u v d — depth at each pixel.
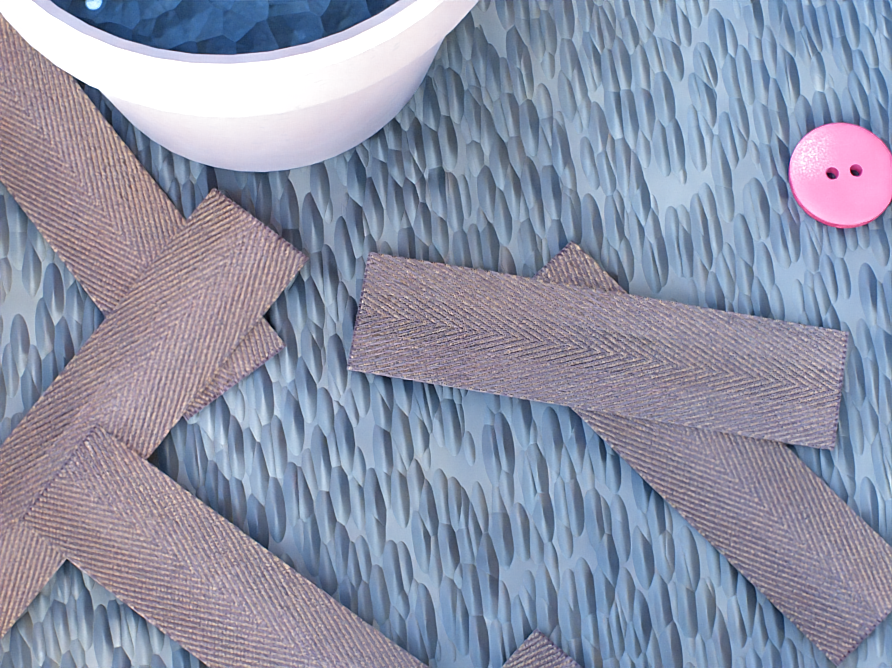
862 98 0.495
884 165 0.486
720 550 0.464
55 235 0.483
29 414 0.471
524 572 0.464
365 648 0.456
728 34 0.501
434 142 0.493
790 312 0.480
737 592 0.463
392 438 0.472
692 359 0.474
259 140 0.454
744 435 0.469
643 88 0.494
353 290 0.483
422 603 0.463
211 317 0.477
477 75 0.498
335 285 0.483
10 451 0.469
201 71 0.397
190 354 0.474
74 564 0.467
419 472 0.472
